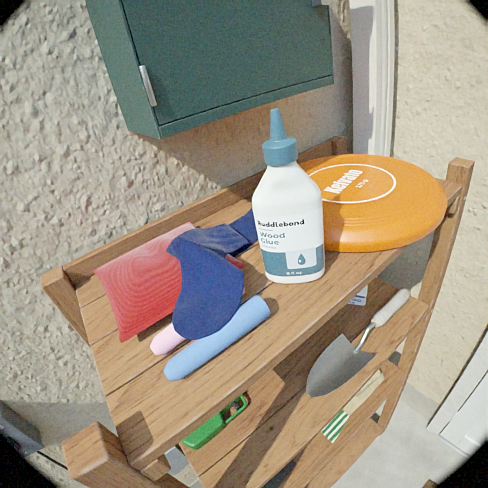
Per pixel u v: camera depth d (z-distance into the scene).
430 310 0.560
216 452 0.402
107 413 0.509
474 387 0.687
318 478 0.845
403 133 0.607
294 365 0.505
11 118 0.278
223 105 0.315
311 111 0.547
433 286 0.524
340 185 0.398
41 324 0.378
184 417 0.199
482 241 0.561
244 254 0.354
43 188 0.325
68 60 0.291
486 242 0.554
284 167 0.230
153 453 0.184
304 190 0.237
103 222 0.386
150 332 0.275
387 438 0.956
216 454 0.399
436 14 0.433
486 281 0.587
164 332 0.248
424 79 0.514
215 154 0.454
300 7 0.306
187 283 0.285
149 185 0.407
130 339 0.271
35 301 0.363
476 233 0.565
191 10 0.240
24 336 0.367
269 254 0.277
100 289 0.346
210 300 0.266
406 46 0.510
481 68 0.420
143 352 0.256
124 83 0.284
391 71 0.515
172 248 0.303
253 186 0.490
